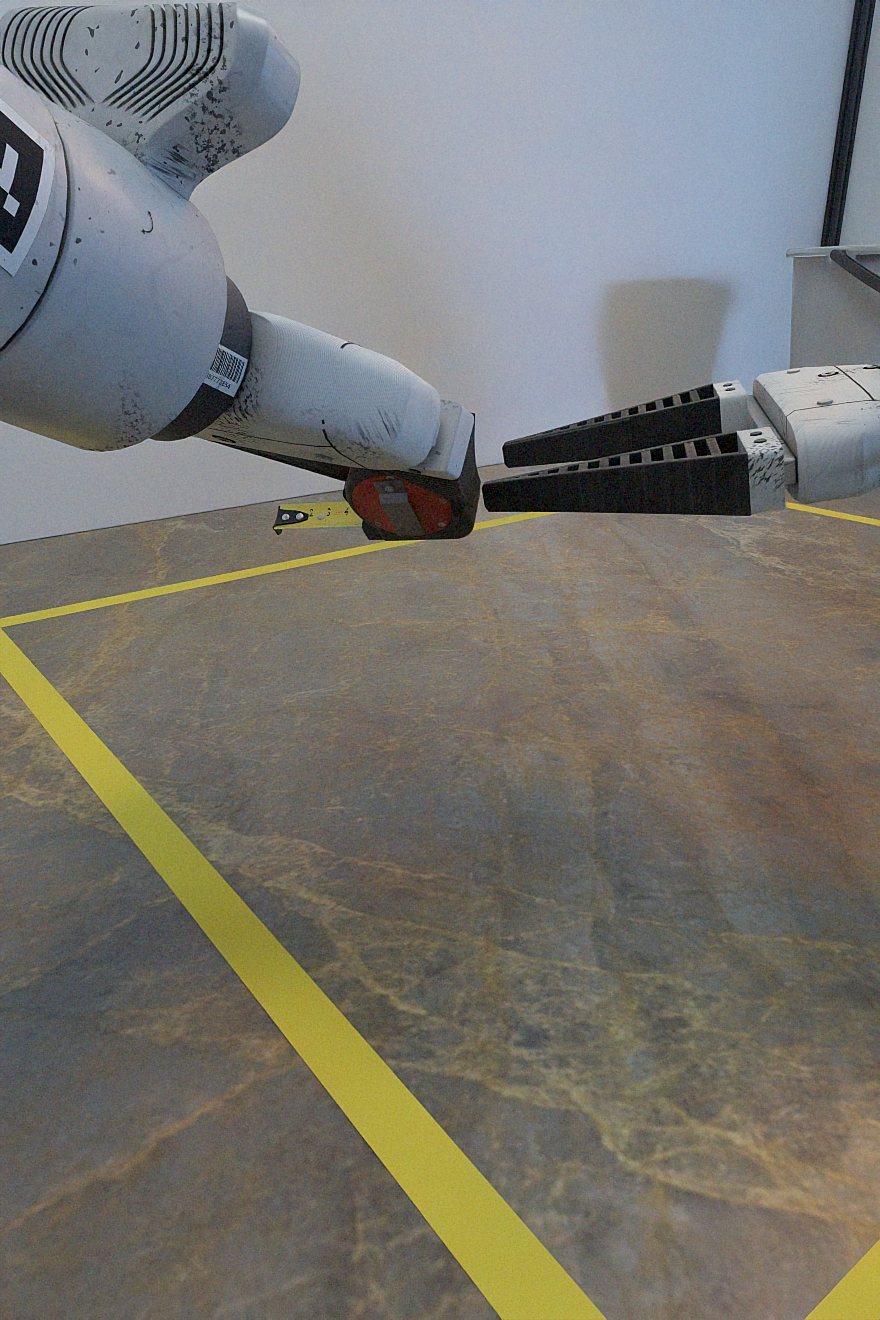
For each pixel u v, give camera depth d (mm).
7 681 579
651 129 1182
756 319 1410
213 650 620
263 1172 260
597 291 1209
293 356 271
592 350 1235
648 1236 242
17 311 198
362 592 727
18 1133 274
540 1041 302
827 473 340
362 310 1020
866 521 896
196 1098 284
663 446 374
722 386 455
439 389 1110
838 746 482
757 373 1450
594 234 1178
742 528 883
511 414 1186
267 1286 232
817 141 1370
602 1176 257
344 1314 225
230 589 740
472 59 1009
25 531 883
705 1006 315
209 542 871
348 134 952
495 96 1038
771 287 1408
